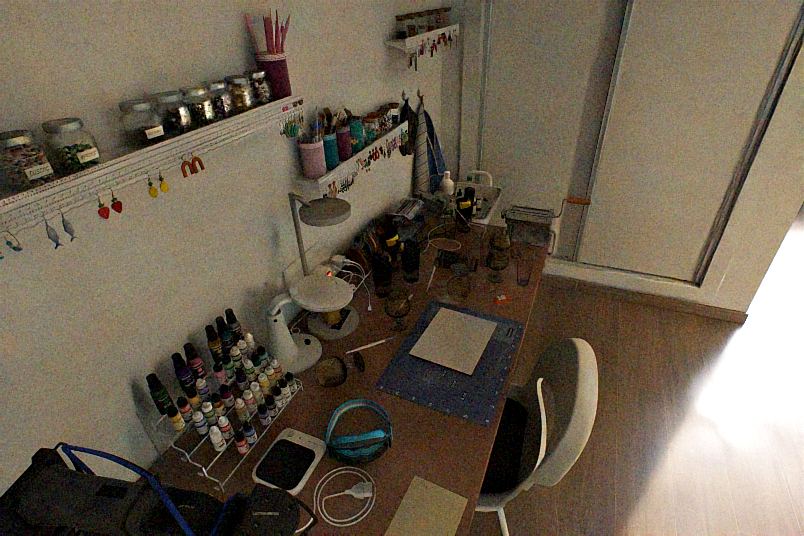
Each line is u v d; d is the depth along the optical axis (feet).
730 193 7.171
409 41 5.684
